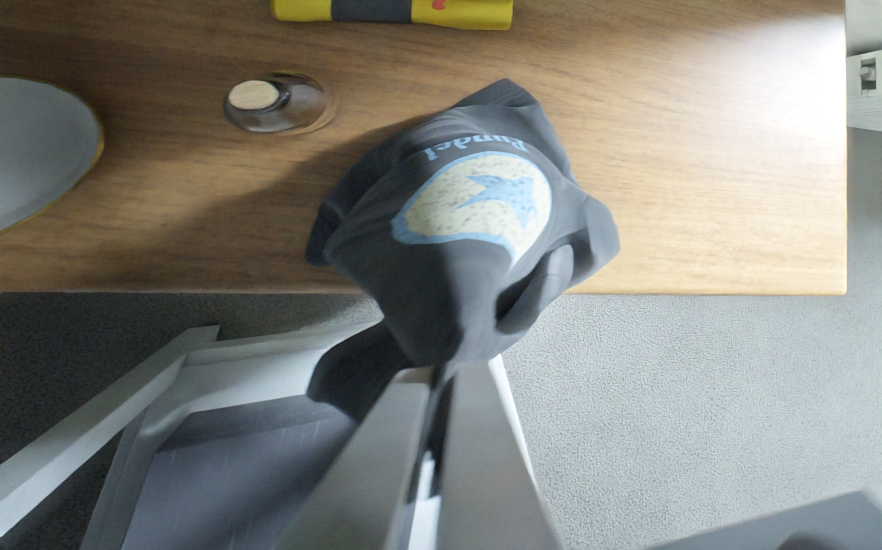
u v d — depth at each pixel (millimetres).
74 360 721
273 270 273
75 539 665
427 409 94
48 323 725
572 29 395
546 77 372
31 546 650
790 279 388
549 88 370
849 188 1363
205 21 303
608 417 948
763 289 377
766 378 1089
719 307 1106
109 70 277
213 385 668
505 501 70
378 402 94
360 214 218
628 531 896
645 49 414
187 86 288
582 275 318
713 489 972
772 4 488
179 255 261
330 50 323
